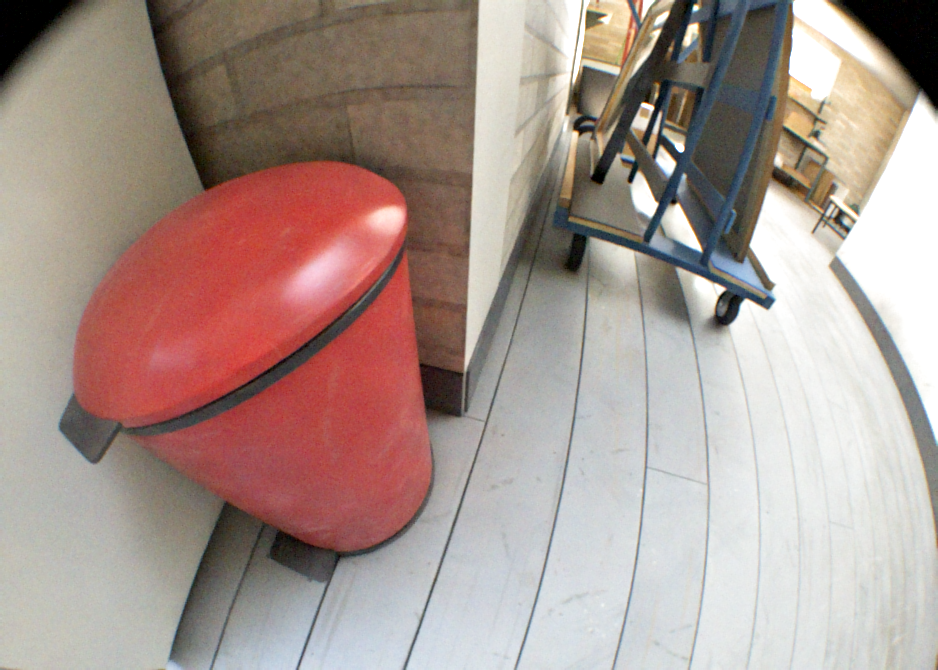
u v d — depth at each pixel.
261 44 0.121
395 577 0.437
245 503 0.229
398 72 0.152
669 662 0.363
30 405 0.130
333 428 0.195
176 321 0.109
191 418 0.123
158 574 0.307
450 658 0.385
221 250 0.121
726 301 0.642
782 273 0.924
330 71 0.152
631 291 0.732
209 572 0.421
